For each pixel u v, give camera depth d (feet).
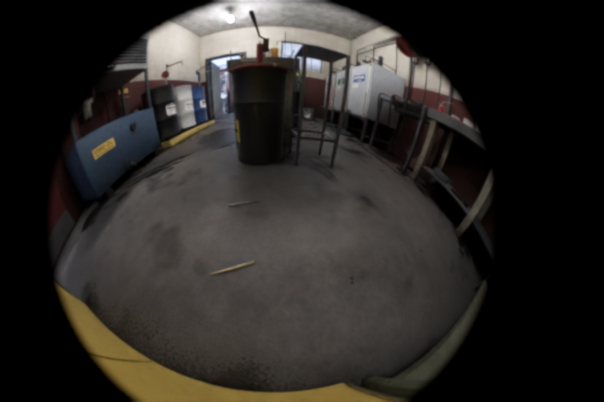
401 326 0.879
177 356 0.744
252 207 2.158
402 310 1.007
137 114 2.796
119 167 2.803
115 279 1.116
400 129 4.873
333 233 1.831
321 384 0.644
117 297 0.961
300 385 0.660
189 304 1.146
